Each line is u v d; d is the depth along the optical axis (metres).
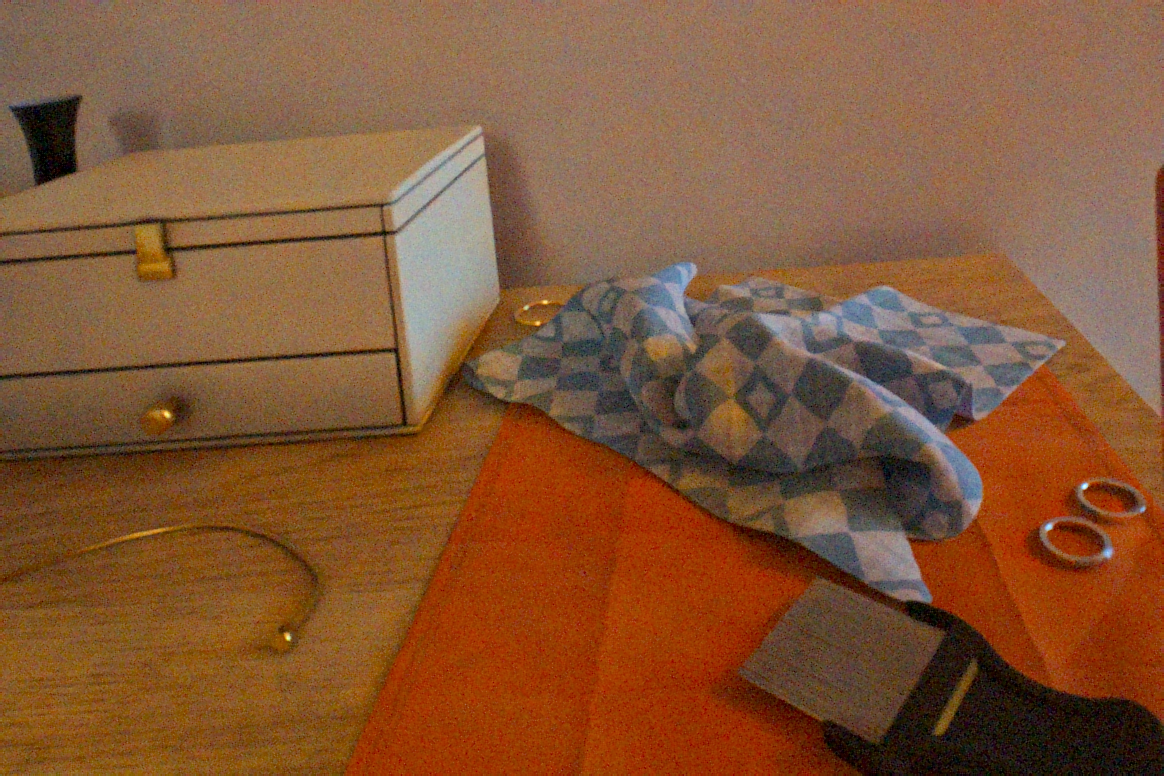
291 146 0.515
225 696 0.258
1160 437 0.344
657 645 0.261
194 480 0.374
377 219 0.387
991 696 0.226
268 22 0.581
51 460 0.400
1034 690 0.225
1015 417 0.365
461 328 0.464
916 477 0.322
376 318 0.391
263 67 0.584
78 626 0.292
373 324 0.391
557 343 0.468
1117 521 0.296
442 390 0.428
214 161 0.490
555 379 0.427
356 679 0.260
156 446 0.399
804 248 0.580
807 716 0.233
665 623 0.270
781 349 0.360
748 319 0.380
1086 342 0.426
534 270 0.588
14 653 0.283
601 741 0.231
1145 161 0.568
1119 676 0.237
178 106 0.588
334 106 0.584
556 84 0.578
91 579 0.315
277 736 0.243
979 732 0.216
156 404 0.383
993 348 0.423
